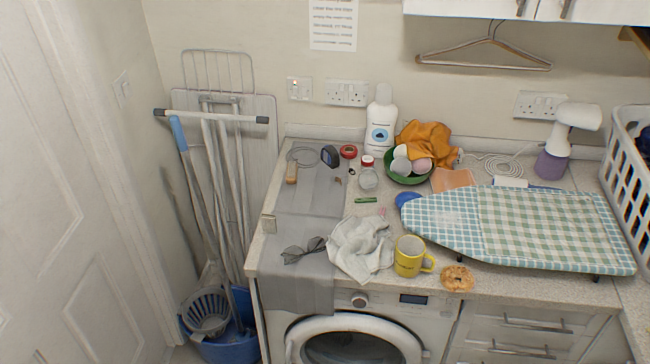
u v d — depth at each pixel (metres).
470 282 1.264
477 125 1.658
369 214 1.483
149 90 1.612
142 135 1.589
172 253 1.922
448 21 1.430
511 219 1.346
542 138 1.661
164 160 1.775
